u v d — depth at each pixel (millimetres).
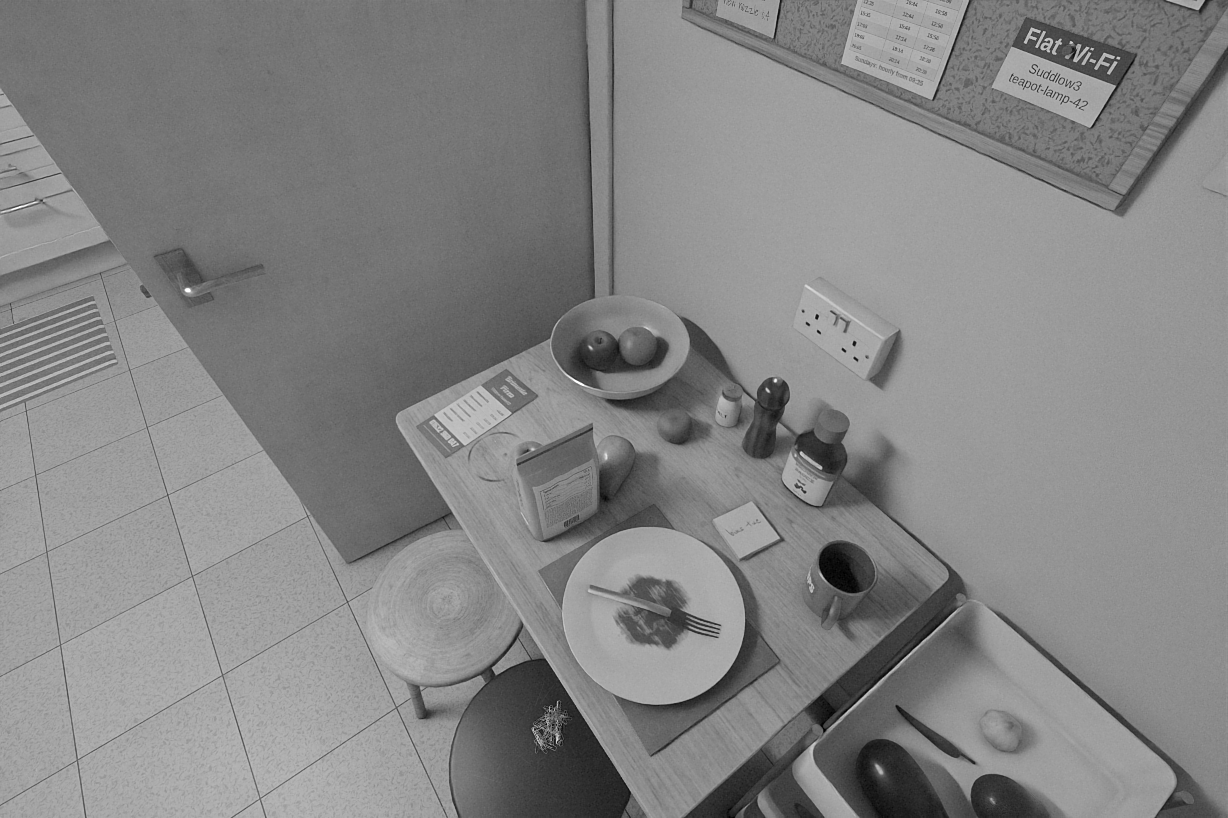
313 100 955
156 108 861
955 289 758
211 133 914
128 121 854
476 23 1005
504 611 1217
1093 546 763
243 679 1577
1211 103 500
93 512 1897
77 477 1980
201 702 1543
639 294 1397
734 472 1069
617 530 996
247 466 1998
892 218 785
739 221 1019
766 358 1125
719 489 1048
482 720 1092
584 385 1087
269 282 1107
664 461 1086
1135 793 818
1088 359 668
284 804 1402
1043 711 905
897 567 953
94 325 2432
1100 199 580
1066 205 618
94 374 2270
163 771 1448
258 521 1868
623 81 1100
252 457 2020
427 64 1007
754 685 847
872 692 835
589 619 893
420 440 1123
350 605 1697
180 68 846
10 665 1608
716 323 1204
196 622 1673
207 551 1807
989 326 744
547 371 1228
